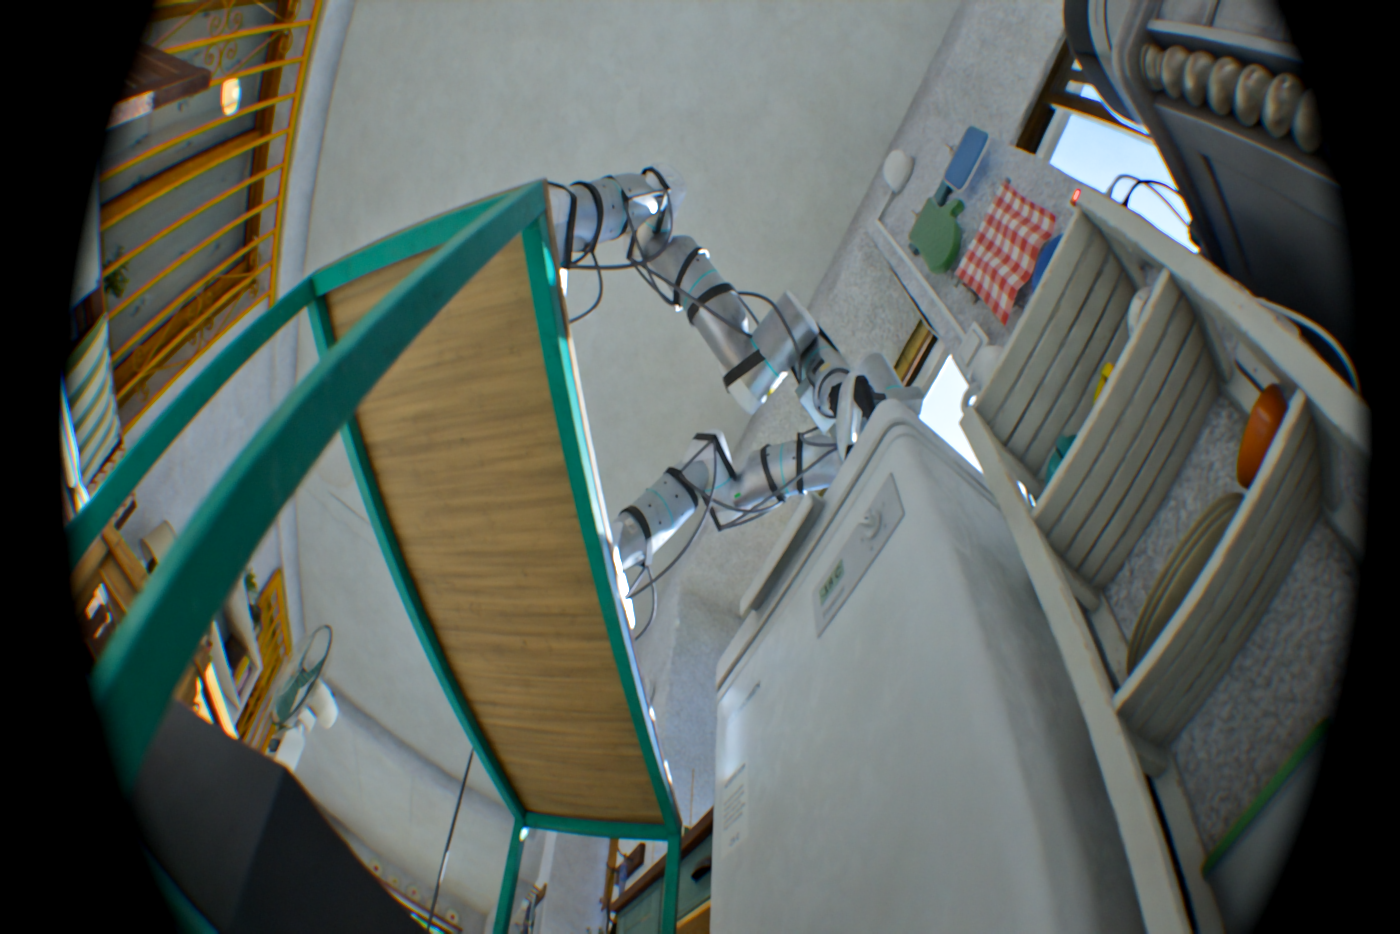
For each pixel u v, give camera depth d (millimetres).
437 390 606
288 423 175
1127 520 504
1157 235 397
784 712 708
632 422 2503
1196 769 329
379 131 1916
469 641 787
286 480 173
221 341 1611
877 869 423
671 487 1325
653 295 2257
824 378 1081
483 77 1860
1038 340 631
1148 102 433
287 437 174
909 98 1866
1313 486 227
